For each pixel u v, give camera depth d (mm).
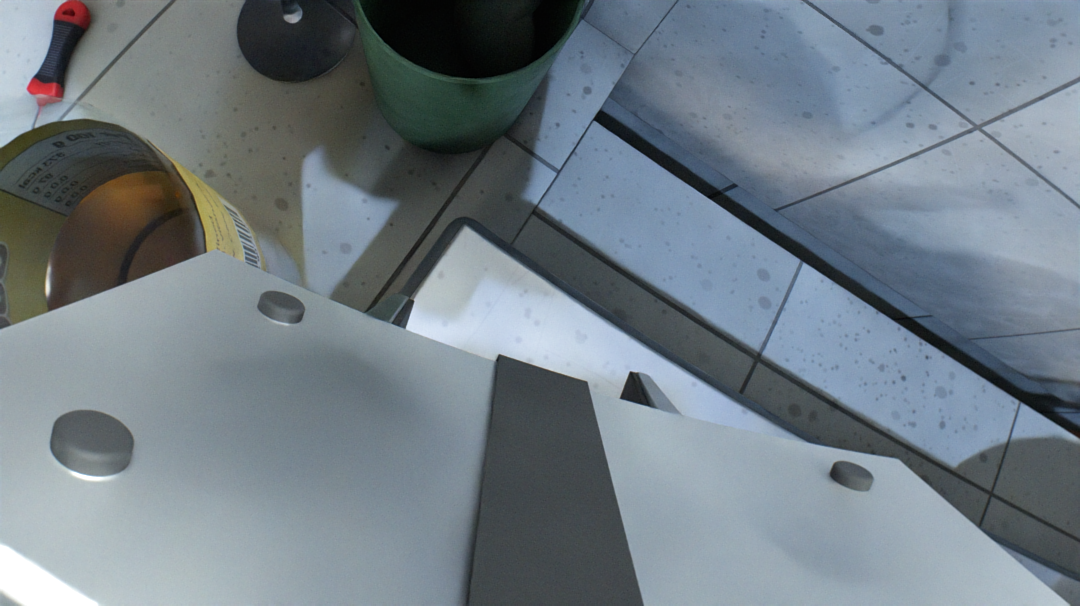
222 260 84
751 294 345
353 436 54
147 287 66
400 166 343
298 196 325
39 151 165
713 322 335
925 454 315
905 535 58
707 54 354
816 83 317
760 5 301
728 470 69
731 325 335
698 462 70
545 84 381
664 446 73
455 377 76
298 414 54
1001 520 299
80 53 332
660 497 59
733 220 364
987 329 394
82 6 334
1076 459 322
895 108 295
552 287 244
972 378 340
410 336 84
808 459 78
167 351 55
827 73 307
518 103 296
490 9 322
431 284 236
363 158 341
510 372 81
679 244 352
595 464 61
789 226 462
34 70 321
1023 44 224
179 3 358
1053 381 393
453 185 344
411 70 240
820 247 459
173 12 355
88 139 174
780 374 327
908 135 303
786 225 464
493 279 241
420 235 329
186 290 70
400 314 156
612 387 230
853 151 340
